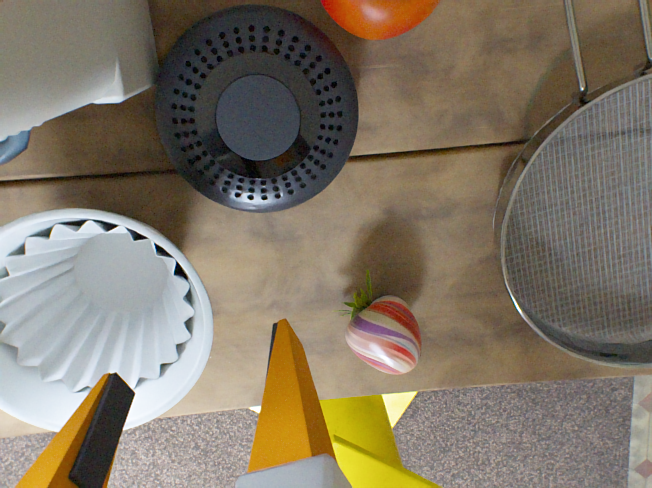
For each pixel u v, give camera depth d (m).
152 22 0.311
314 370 0.381
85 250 0.336
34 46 0.157
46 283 0.321
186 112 0.290
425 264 0.363
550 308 0.376
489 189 0.351
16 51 0.146
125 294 0.345
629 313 0.382
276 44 0.285
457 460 1.435
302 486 0.115
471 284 0.369
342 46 0.321
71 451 0.160
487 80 0.331
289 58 0.287
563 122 0.313
